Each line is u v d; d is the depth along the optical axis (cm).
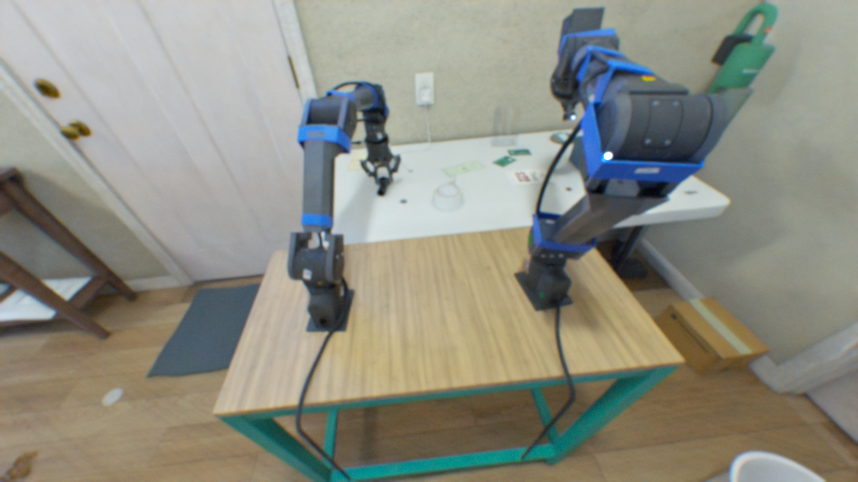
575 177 99.4
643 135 25.5
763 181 111.3
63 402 125.6
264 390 48.8
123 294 161.3
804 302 103.3
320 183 49.6
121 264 158.1
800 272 103.5
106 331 148.0
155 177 127.7
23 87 101.3
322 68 106.0
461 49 106.2
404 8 96.8
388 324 56.8
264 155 125.8
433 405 116.9
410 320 57.2
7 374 136.5
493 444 106.2
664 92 26.6
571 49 44.7
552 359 50.0
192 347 141.1
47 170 121.0
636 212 30.9
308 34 99.0
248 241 156.1
